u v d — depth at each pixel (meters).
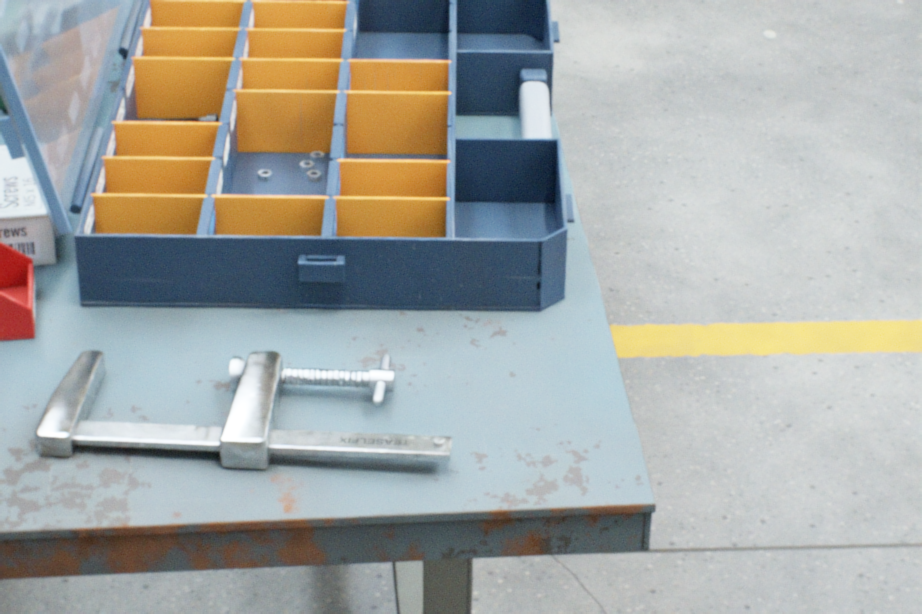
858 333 3.129
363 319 1.574
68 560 1.382
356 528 1.388
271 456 1.433
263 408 1.436
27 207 1.614
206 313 1.578
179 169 1.655
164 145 1.708
